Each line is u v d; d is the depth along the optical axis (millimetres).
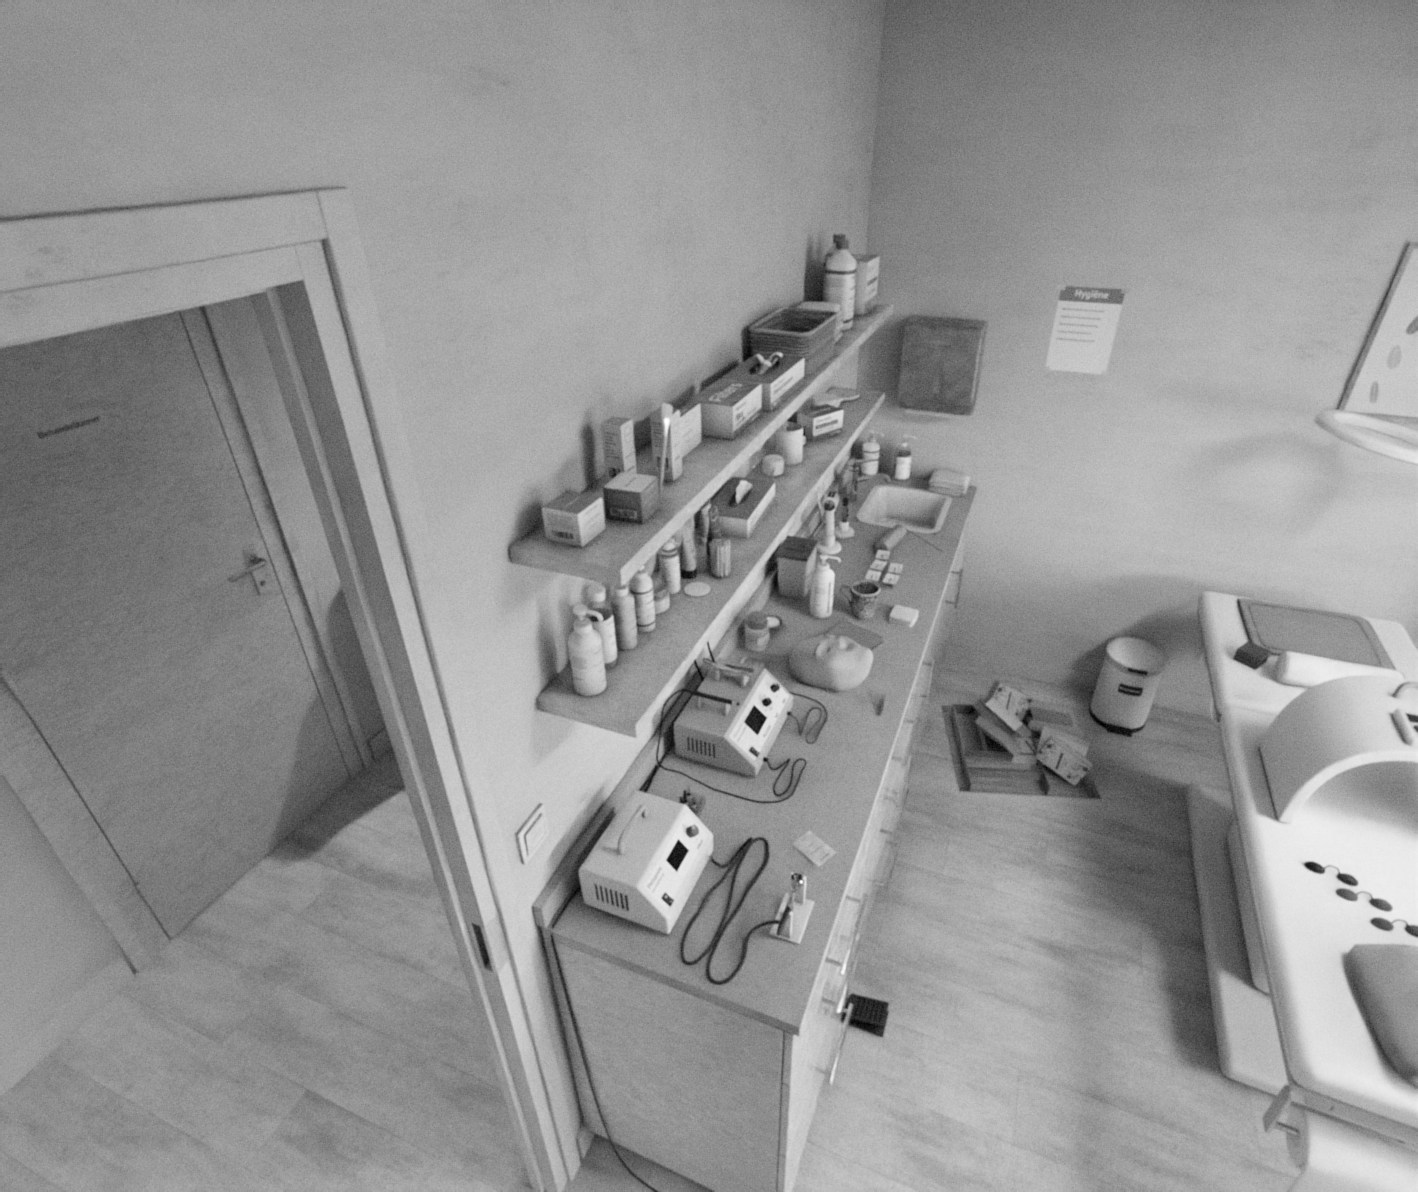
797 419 2414
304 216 781
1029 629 3493
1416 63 2207
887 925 2531
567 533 1211
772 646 2316
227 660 2514
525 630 1310
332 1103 2102
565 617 1424
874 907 2589
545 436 1259
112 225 630
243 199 723
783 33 1850
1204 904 2485
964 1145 1993
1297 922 1739
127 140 640
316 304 826
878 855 2293
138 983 2404
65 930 2216
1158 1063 2158
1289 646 2595
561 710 1366
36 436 1927
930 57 2608
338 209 815
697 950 1483
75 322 629
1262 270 2550
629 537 1239
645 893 1465
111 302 649
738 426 1601
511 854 1401
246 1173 1972
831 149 2355
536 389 1213
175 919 2520
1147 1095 2089
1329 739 1903
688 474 1447
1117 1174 1939
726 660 2069
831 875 1623
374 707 3166
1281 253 2511
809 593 2562
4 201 576
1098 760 3149
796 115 2029
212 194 708
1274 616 2744
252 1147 2020
